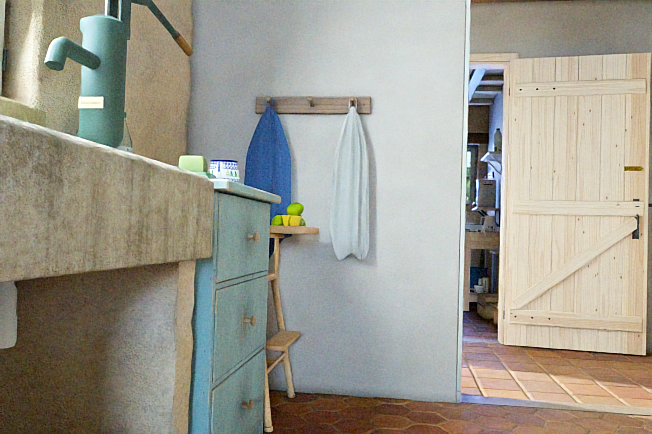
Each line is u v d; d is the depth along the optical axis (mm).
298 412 2309
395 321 2558
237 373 1664
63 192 761
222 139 2691
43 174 718
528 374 3074
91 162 828
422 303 2544
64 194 764
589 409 2457
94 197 838
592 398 2645
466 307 5635
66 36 1721
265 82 2670
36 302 1337
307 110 2616
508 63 3985
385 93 2592
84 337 1317
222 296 1504
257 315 1879
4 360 1343
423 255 2551
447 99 2555
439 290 2536
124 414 1299
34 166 700
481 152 7153
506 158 3968
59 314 1329
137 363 1297
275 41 2669
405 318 2552
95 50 1492
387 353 2559
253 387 1853
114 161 893
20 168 675
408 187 2567
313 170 2627
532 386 2828
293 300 2624
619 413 2419
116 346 1306
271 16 2674
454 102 2550
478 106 7161
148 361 1292
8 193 655
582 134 3787
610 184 3733
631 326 3656
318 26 2644
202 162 1503
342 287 2595
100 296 1312
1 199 644
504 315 3900
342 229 2537
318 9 2647
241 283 1687
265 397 2089
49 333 1330
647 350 3813
